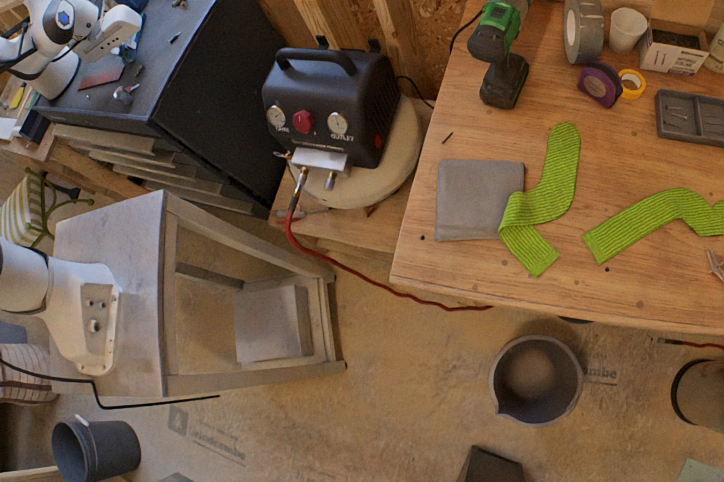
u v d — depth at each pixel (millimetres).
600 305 605
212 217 769
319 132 844
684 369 1367
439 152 689
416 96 1347
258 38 950
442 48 1271
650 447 1296
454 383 1384
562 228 645
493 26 500
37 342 1319
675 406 1325
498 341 1435
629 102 726
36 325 1350
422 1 1074
